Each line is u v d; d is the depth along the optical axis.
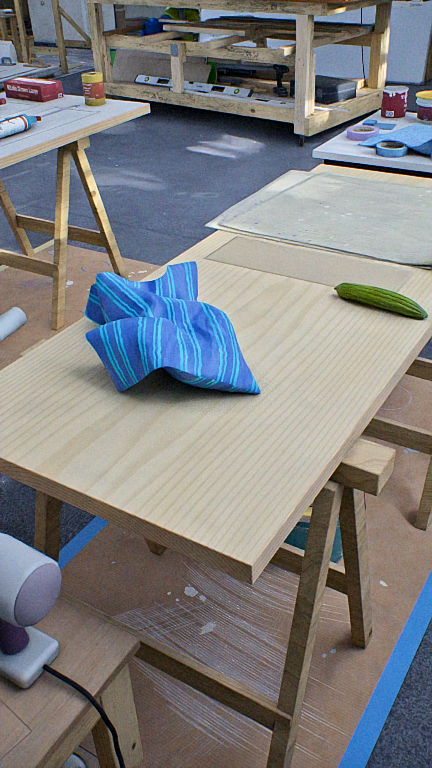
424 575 1.806
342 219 1.777
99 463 1.034
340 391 1.163
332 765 1.417
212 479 0.996
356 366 1.224
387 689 1.548
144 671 1.608
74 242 3.731
